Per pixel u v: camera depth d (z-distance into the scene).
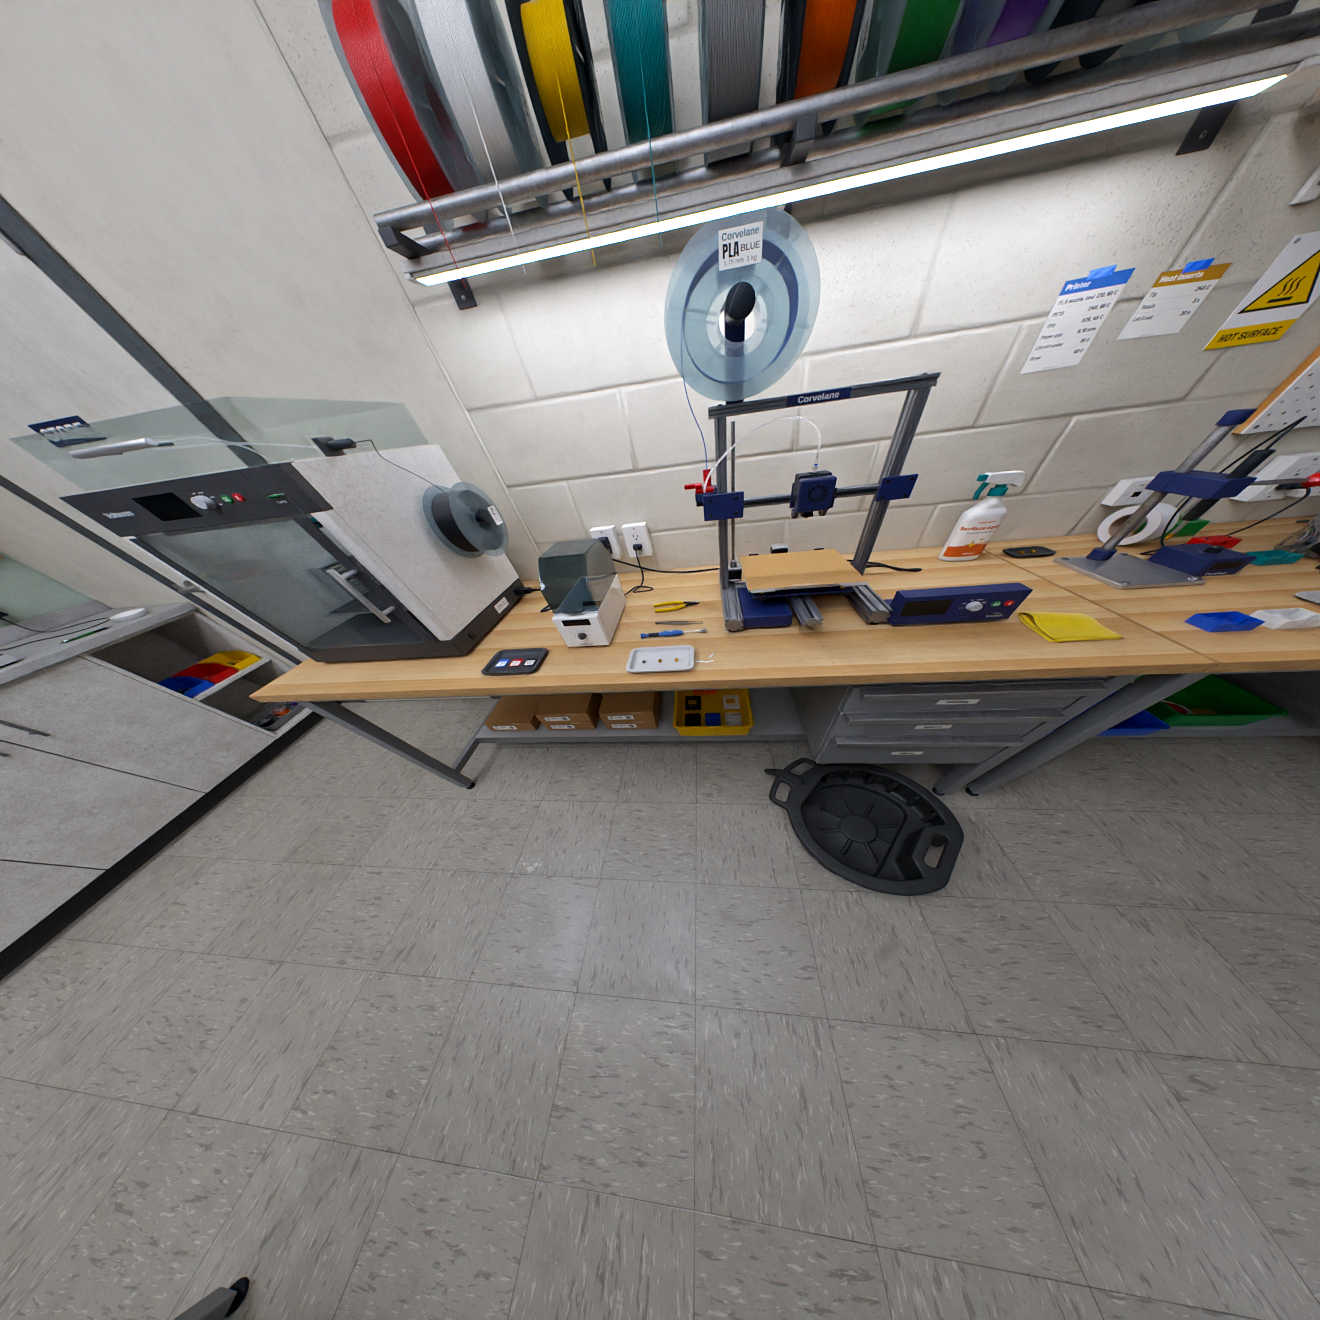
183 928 1.115
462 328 0.710
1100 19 0.371
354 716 0.981
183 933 1.102
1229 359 0.683
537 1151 0.684
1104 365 0.700
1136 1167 0.596
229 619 1.491
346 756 1.680
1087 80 0.437
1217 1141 0.607
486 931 1.004
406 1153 0.701
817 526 1.011
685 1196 0.625
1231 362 0.686
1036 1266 0.541
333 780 1.562
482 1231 0.622
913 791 1.061
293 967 0.990
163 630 1.570
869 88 0.407
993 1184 0.599
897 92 0.409
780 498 0.669
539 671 0.749
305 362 0.769
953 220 0.570
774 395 0.769
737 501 0.671
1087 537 0.963
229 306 0.703
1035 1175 0.601
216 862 1.295
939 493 0.917
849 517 0.984
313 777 1.592
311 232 0.619
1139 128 0.498
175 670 1.634
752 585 0.734
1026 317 0.654
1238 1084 0.650
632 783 1.356
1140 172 0.526
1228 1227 0.547
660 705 1.479
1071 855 0.981
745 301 0.428
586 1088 0.742
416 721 1.835
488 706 1.865
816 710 0.962
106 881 1.246
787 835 1.122
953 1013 0.766
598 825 1.230
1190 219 0.556
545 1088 0.749
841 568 0.749
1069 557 0.858
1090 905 0.887
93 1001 0.981
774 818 1.173
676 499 0.970
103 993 0.994
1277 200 0.538
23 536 1.205
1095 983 0.776
